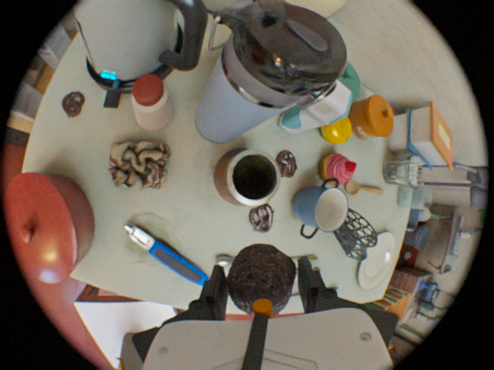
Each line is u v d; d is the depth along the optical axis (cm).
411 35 23.9
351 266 45.3
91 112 28.1
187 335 7.2
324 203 38.8
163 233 32.4
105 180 29.3
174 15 21.8
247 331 7.3
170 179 32.8
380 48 32.1
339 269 43.9
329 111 24.8
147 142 28.9
